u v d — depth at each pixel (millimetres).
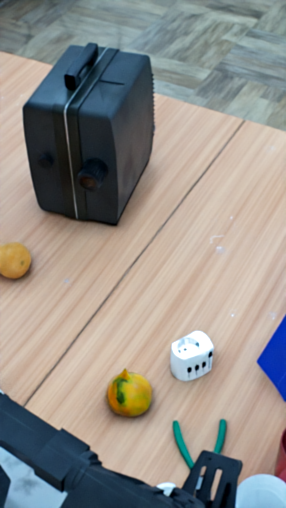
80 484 674
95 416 1223
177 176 1645
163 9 3821
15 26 3731
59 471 682
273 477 1020
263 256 1470
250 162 1675
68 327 1355
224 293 1405
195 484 769
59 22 3747
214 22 3716
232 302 1389
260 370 1281
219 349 1314
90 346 1324
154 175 1649
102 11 3819
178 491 708
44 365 1296
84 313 1377
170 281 1429
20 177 1653
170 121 1789
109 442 1188
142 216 1557
